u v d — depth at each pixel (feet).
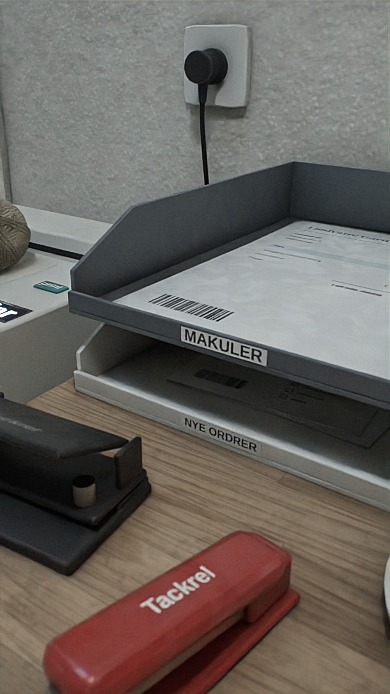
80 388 1.563
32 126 3.027
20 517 1.115
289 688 0.852
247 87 2.325
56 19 2.731
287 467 1.276
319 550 1.085
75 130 2.883
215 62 2.287
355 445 1.346
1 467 1.190
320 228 2.117
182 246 1.778
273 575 0.903
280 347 1.285
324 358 1.241
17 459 1.213
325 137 2.240
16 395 1.682
